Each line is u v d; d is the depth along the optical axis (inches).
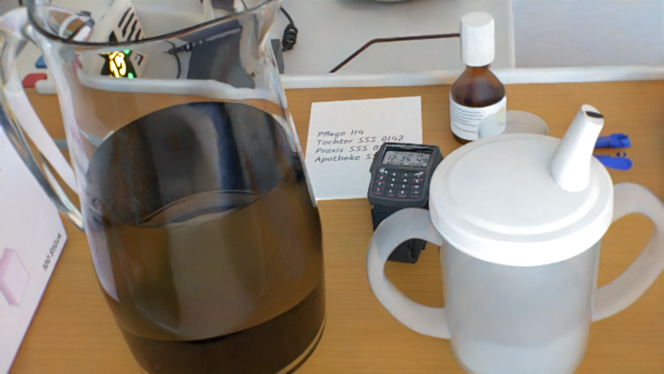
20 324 20.41
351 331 19.81
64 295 21.55
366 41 35.52
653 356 18.50
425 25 35.98
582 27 65.73
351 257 21.53
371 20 36.70
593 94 25.43
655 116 24.41
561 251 15.74
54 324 20.87
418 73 26.47
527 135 17.84
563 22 65.66
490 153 17.34
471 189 16.61
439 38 35.14
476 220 16.08
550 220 15.84
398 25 36.19
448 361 18.93
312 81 26.92
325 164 24.18
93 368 19.76
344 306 20.38
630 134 23.94
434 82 26.47
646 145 23.53
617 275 20.25
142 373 19.51
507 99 25.67
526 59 67.80
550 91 25.75
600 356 18.63
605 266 20.49
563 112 24.95
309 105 26.43
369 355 19.26
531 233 15.74
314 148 24.76
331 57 34.89
